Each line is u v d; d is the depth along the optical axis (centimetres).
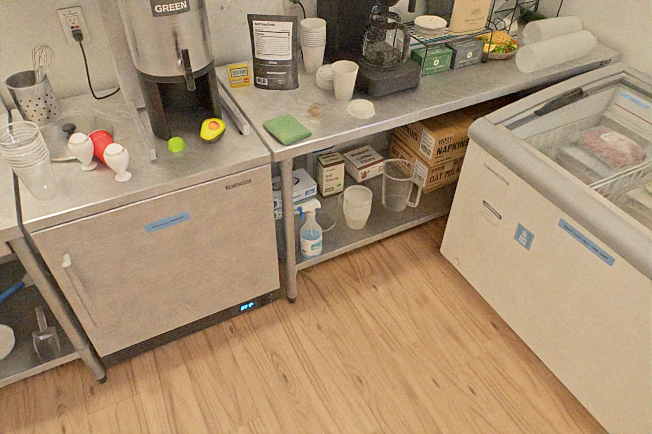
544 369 186.3
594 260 144.2
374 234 204.1
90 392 177.1
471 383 181.7
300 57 189.7
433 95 169.8
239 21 178.7
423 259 226.3
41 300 177.2
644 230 134.0
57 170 136.5
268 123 151.4
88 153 132.6
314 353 189.9
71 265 129.2
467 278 206.2
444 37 184.9
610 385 153.7
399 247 231.7
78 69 163.3
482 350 191.9
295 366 185.8
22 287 181.3
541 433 168.6
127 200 131.0
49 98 149.7
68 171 136.2
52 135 143.9
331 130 153.0
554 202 150.2
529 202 160.5
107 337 160.4
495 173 170.7
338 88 163.2
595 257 143.6
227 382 180.6
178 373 183.0
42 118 150.7
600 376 156.2
